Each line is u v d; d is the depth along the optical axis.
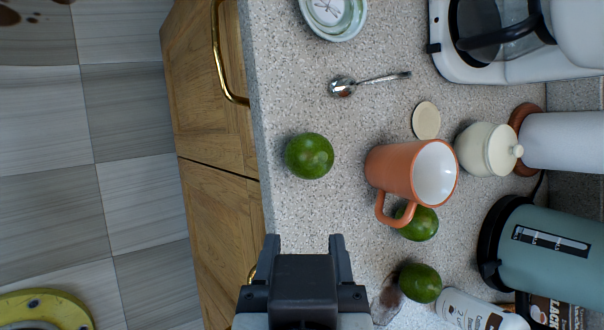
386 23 0.491
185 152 0.991
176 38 0.890
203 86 0.730
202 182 0.867
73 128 1.060
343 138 0.464
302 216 0.439
